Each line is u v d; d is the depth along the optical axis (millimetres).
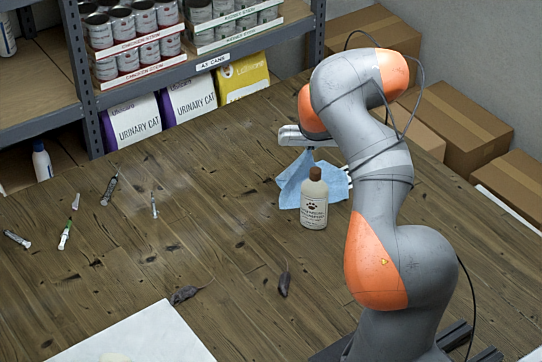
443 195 2637
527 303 2327
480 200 2620
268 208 2599
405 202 2615
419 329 1913
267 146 2814
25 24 2931
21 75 2815
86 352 2214
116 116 2877
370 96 1895
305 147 2562
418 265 1789
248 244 2489
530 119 3382
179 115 3007
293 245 2485
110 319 2292
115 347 2224
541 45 3196
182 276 2400
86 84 2676
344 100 1873
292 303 2327
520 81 3349
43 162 2921
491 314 2299
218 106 3166
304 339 2239
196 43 2889
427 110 3505
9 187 3051
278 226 2542
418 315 1901
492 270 2413
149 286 2374
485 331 2258
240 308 2315
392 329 1929
